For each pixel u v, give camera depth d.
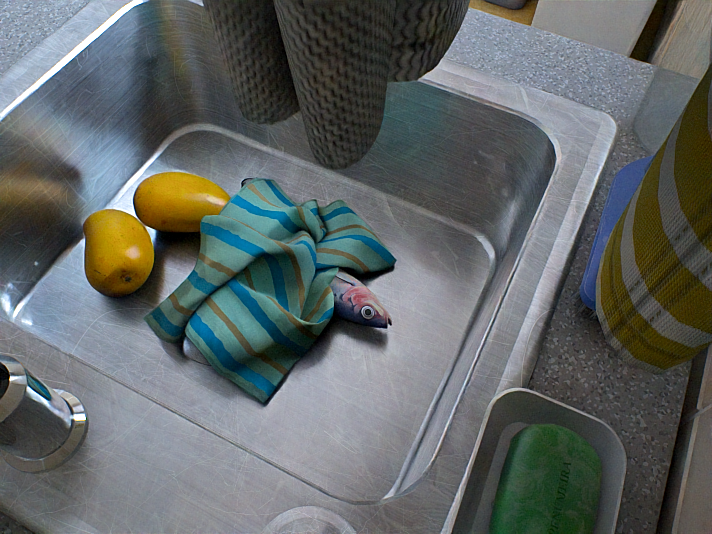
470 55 0.591
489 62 0.586
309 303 0.605
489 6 2.094
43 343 0.418
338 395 0.581
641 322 0.127
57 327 0.613
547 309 0.438
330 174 0.726
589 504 0.336
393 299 0.638
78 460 0.376
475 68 0.576
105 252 0.589
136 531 0.355
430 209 0.696
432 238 0.681
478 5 2.095
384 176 0.691
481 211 0.661
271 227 0.605
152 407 0.395
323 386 0.585
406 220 0.693
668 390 0.411
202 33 0.655
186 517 0.360
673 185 0.112
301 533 0.349
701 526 0.334
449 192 0.662
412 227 0.688
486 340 0.426
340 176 0.724
